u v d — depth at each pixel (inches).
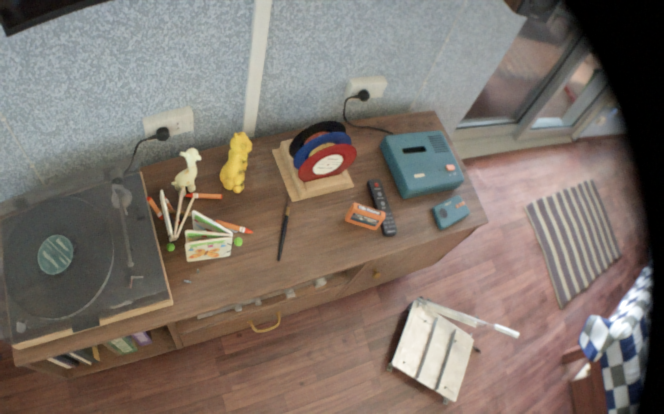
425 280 63.86
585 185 70.19
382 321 62.13
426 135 44.08
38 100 33.50
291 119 47.91
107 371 60.69
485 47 38.43
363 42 36.92
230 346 61.53
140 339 52.41
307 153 40.41
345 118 45.67
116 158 45.80
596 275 63.11
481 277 63.87
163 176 44.86
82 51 30.21
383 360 60.44
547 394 57.10
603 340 43.70
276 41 35.08
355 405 58.70
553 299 62.33
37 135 37.66
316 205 43.73
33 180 44.04
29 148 38.97
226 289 41.31
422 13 32.93
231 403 59.26
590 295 62.27
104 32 29.14
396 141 43.68
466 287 63.41
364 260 41.98
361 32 35.36
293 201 43.69
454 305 62.57
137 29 29.96
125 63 33.18
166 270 41.92
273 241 42.63
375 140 46.22
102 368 55.35
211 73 37.45
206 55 34.98
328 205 43.73
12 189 44.03
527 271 64.08
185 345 55.62
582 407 52.29
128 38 30.54
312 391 59.48
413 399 58.56
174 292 41.29
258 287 41.32
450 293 63.16
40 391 59.83
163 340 56.33
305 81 41.68
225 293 41.20
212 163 45.23
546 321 61.13
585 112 63.59
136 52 32.35
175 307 40.88
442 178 42.39
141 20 29.15
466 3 31.03
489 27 34.65
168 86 37.55
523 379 58.32
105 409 59.15
